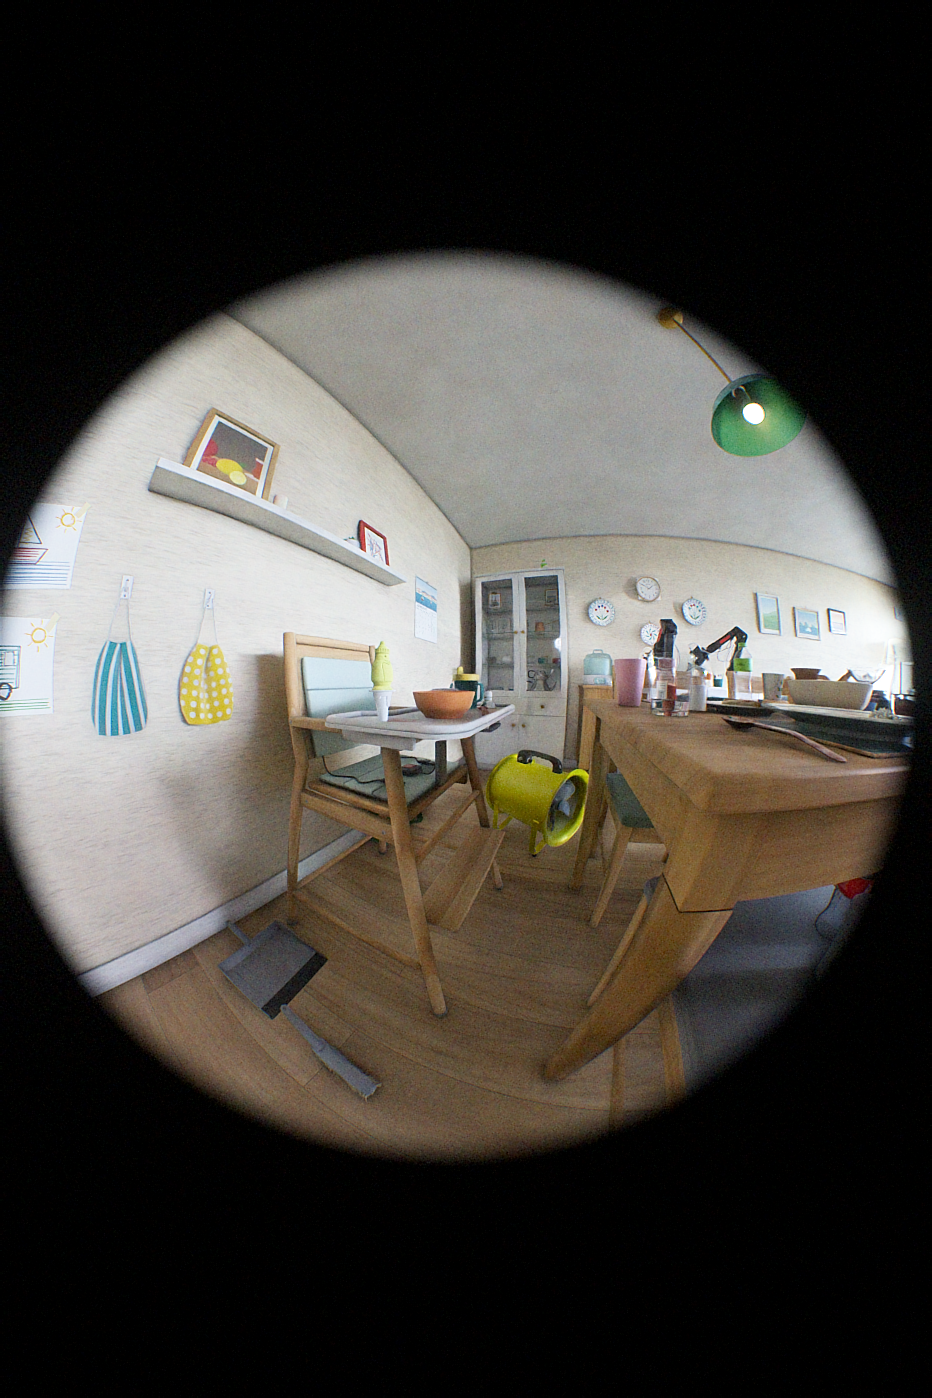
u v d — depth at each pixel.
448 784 0.623
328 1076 0.164
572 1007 0.339
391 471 1.171
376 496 1.102
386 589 1.286
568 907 0.701
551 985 0.417
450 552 2.010
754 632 1.372
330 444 0.752
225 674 0.563
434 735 0.339
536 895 0.786
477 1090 0.166
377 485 1.091
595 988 0.341
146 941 0.244
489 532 2.122
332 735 0.651
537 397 0.691
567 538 2.051
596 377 0.494
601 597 2.001
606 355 0.364
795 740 0.112
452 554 2.050
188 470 0.286
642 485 1.142
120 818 0.295
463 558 2.292
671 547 1.640
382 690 0.424
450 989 0.434
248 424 0.417
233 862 0.575
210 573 0.503
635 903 0.643
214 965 0.335
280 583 0.732
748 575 1.314
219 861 0.533
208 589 0.507
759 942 0.110
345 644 0.750
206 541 0.465
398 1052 0.252
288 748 0.817
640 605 1.859
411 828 1.303
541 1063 0.211
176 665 0.457
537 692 2.010
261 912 0.595
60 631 0.165
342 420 0.756
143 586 0.338
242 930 0.495
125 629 0.317
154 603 0.376
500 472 1.312
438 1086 0.177
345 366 0.494
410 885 0.401
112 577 0.258
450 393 0.712
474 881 0.533
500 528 2.040
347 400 0.692
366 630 1.175
